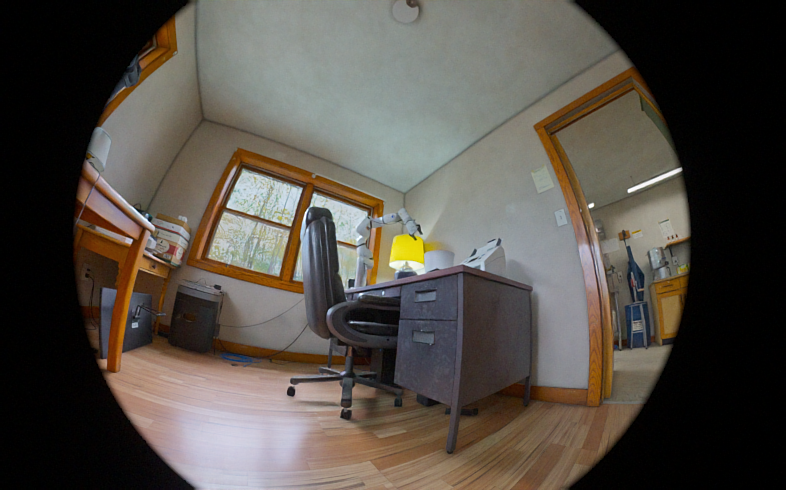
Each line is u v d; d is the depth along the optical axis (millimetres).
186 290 1198
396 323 1799
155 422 300
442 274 855
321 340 1937
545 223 1227
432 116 1814
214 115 1751
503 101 1494
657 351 934
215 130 1836
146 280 1177
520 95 1385
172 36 642
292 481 324
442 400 655
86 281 594
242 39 1037
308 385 1181
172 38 655
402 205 3031
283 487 291
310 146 2323
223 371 991
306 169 2369
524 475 321
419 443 610
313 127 2045
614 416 422
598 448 295
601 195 2265
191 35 819
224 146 1871
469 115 1726
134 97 652
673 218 1331
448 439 553
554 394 815
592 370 687
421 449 565
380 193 2873
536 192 1330
